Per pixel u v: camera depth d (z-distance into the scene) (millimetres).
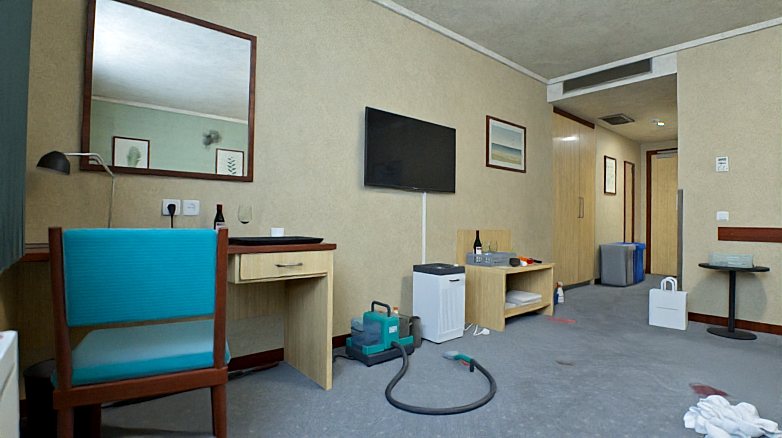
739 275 3069
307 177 2434
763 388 1922
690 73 3350
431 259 3169
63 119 1646
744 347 2585
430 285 2724
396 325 2362
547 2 2814
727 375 2104
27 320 1550
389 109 2874
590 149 5226
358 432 1538
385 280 2851
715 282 3194
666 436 1500
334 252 2564
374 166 2692
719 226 3181
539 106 4314
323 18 2504
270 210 2276
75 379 961
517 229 4013
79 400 961
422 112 3100
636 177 6456
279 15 2305
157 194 1891
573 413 1700
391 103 2887
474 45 3489
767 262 2934
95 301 951
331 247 1917
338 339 2577
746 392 1881
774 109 2910
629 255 5185
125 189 1802
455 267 2765
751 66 3019
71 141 1666
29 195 1573
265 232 2256
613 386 1983
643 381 2042
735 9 2788
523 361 2352
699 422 1527
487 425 1601
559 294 4109
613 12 2917
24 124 1040
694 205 3323
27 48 1040
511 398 1852
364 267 2725
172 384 1065
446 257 3290
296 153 2384
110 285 961
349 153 2641
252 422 1595
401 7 2906
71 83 1663
